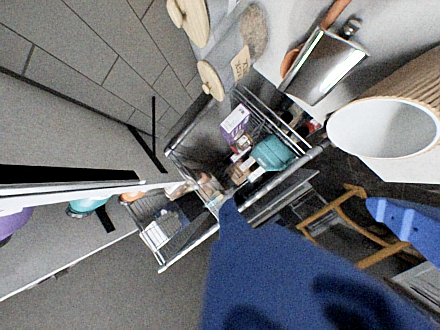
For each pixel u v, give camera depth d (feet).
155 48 0.699
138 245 3.214
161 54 0.742
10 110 0.374
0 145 0.300
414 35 0.360
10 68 0.433
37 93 0.504
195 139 1.967
